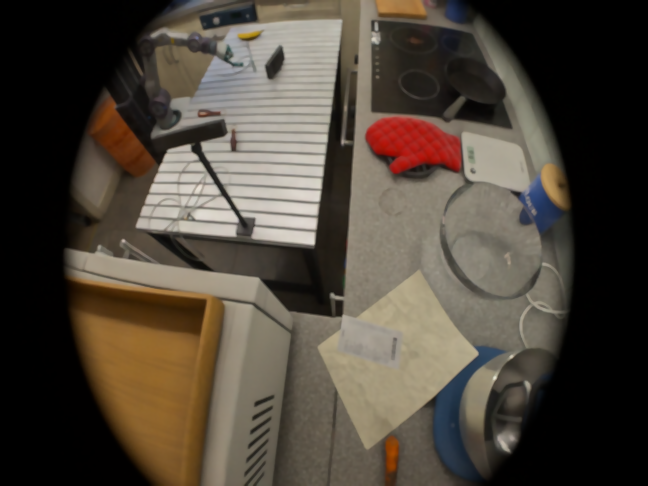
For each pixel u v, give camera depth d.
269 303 0.348
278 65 1.056
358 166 0.683
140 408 0.245
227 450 0.231
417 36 0.908
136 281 0.314
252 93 1.029
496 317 0.501
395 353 0.497
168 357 0.265
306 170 0.838
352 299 0.548
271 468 0.407
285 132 0.923
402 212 0.617
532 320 0.487
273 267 1.584
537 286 0.513
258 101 1.003
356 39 1.496
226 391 0.253
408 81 0.797
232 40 1.244
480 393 0.310
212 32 1.513
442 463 0.413
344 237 1.616
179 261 1.665
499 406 0.374
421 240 0.585
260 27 1.270
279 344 0.421
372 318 0.528
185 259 1.082
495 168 0.623
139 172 1.984
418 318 0.519
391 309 0.532
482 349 0.454
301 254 1.599
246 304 0.288
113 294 0.299
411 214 0.613
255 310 0.293
